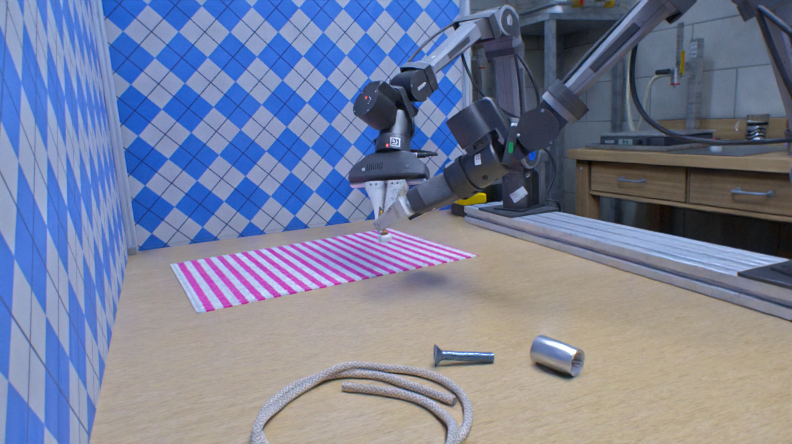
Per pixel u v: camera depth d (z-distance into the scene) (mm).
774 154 1913
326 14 1342
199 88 1256
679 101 2766
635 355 603
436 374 567
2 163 338
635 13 682
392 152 937
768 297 698
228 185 1311
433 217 1446
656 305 744
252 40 1285
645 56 2911
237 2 1261
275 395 544
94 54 1061
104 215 854
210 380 603
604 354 609
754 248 2522
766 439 447
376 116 927
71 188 579
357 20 1374
